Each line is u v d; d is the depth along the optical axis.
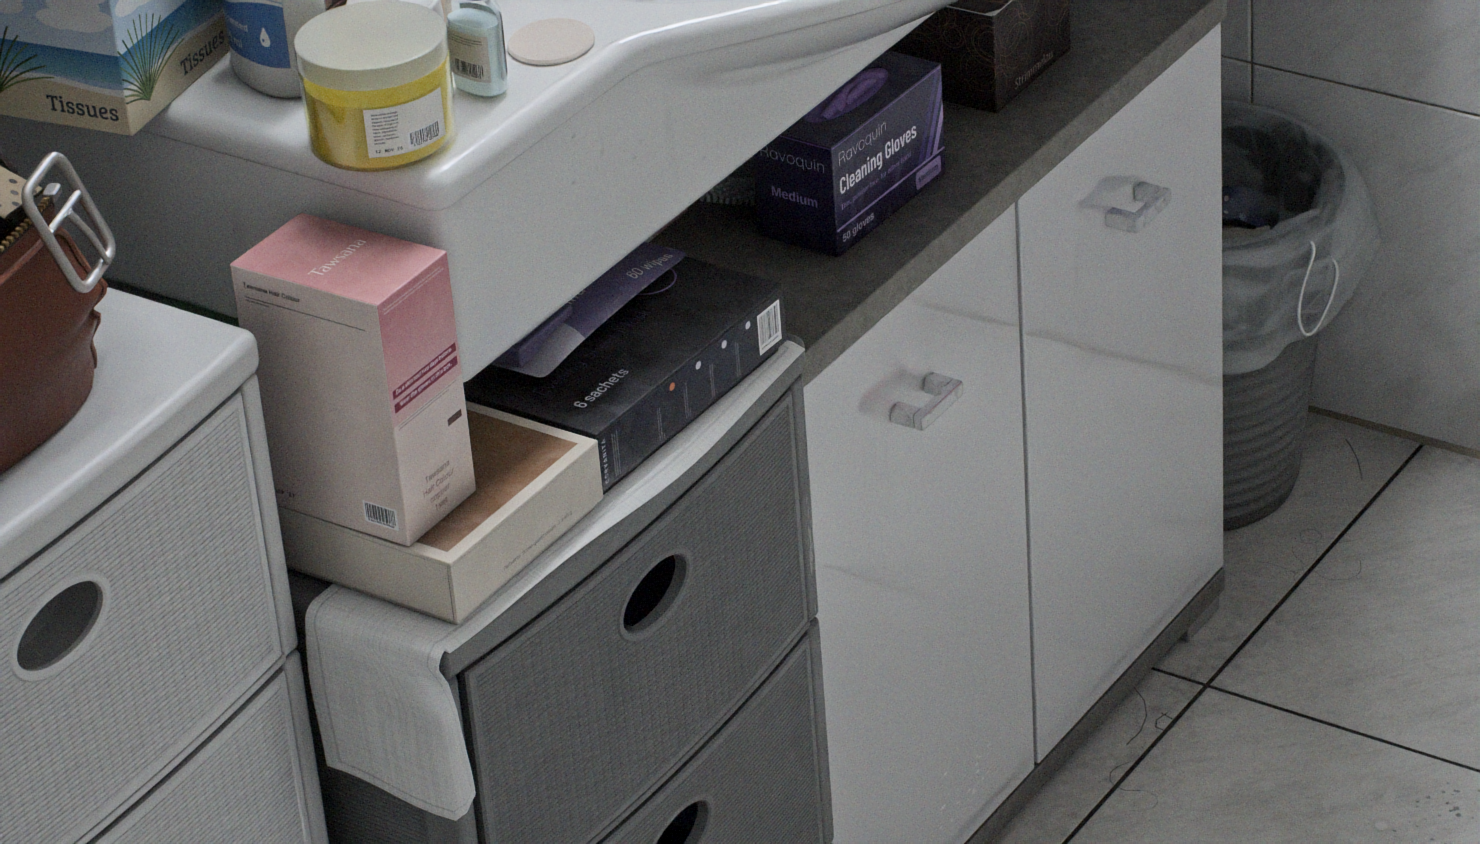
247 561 2.283
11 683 2.121
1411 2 3.302
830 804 2.759
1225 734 3.178
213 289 2.409
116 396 2.188
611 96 2.385
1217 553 3.284
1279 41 3.394
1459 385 3.464
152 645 2.217
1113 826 3.089
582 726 2.438
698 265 2.547
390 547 2.306
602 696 2.447
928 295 2.751
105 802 2.214
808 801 2.723
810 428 2.658
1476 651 3.249
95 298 2.170
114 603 2.178
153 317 2.257
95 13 2.282
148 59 2.320
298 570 2.369
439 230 2.277
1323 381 3.545
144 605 2.202
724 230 2.760
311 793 2.400
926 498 2.824
